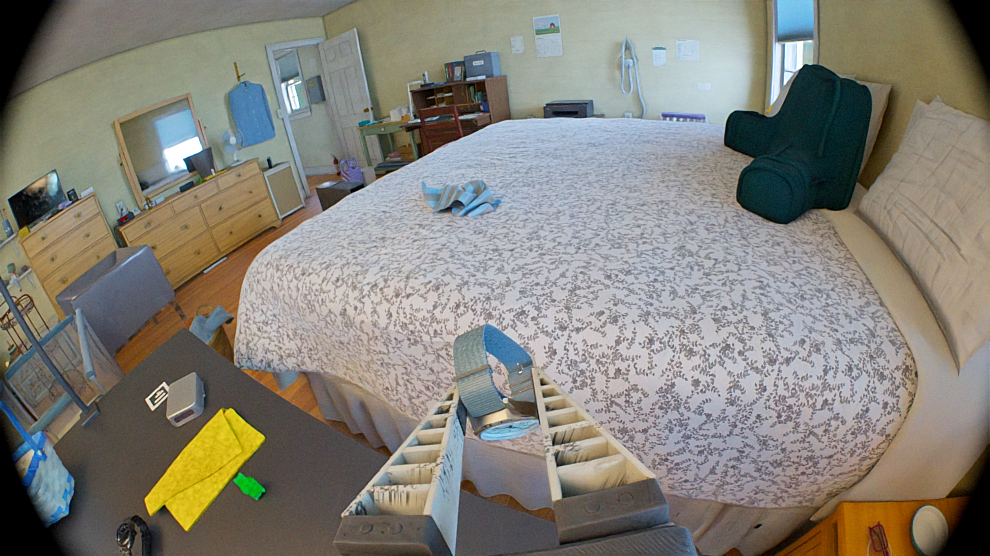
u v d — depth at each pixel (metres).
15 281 1.205
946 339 0.314
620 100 3.234
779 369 0.413
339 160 5.274
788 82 1.342
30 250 1.254
